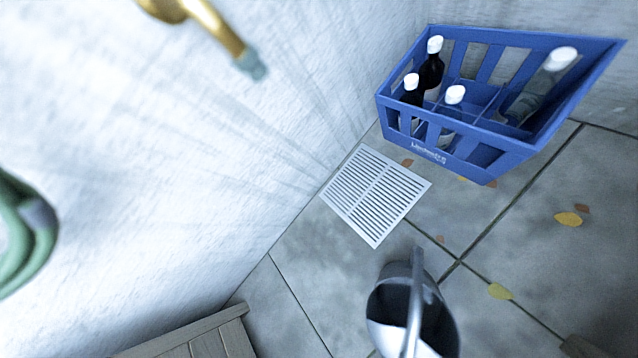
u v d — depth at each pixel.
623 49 0.307
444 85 0.567
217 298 0.715
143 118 0.254
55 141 0.212
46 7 0.161
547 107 0.425
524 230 0.432
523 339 0.383
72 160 0.231
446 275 0.477
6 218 0.169
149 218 0.344
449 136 0.466
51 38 0.172
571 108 0.278
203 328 0.556
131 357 0.411
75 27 0.177
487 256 0.449
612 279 0.353
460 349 0.277
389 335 0.311
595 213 0.388
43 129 0.201
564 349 0.346
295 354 0.590
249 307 0.723
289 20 0.303
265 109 0.371
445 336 0.352
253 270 0.768
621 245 0.359
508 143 0.310
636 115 0.363
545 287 0.391
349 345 0.528
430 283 0.372
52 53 0.177
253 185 0.478
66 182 0.239
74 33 0.179
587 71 0.328
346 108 0.546
